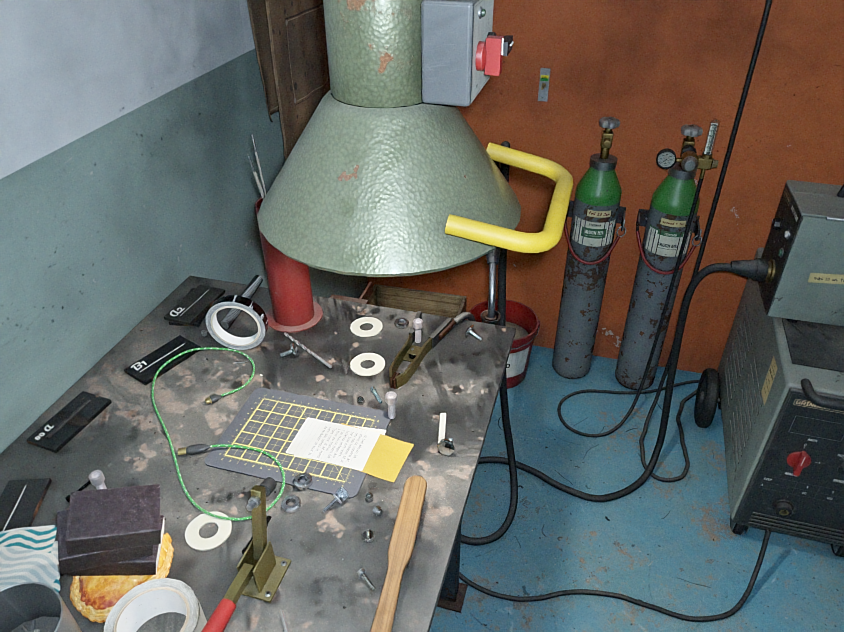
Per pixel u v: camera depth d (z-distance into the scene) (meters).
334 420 1.032
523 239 0.569
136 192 1.216
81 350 1.141
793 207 1.522
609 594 1.688
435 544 0.850
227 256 1.563
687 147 1.831
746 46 1.779
